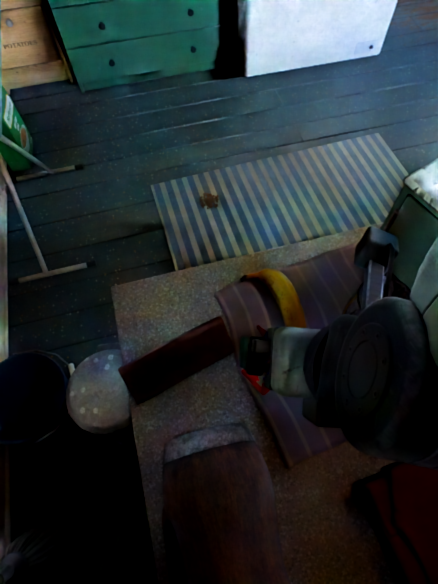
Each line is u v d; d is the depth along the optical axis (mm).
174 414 573
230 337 630
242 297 663
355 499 518
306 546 493
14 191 1548
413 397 141
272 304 656
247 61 2267
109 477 1349
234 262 698
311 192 1954
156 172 2034
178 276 685
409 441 146
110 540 1259
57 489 1332
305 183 1982
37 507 1306
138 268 1755
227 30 2234
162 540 497
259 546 397
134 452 1388
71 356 1561
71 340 1593
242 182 1987
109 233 1849
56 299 1683
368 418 162
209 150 2111
